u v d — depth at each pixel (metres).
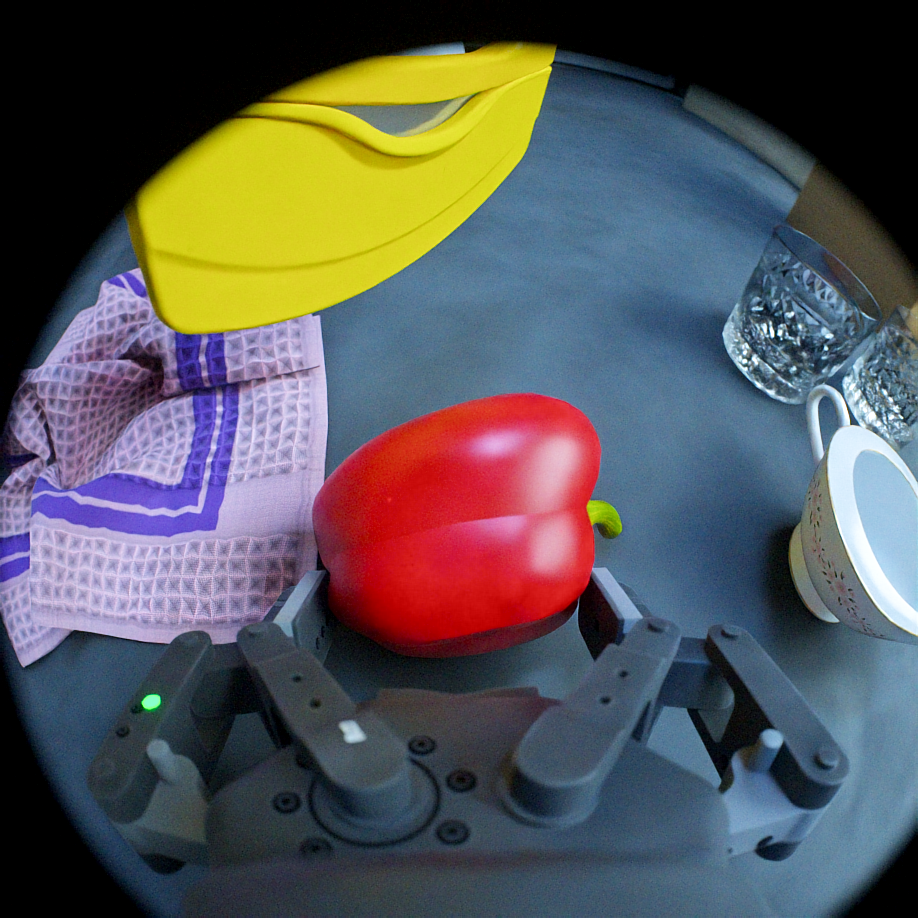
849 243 0.321
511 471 0.115
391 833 0.054
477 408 0.121
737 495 0.210
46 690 0.129
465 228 0.271
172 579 0.159
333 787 0.054
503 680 0.167
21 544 0.139
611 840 0.053
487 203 0.292
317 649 0.125
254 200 0.068
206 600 0.159
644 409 0.221
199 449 0.182
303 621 0.114
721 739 0.091
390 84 0.066
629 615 0.116
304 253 0.097
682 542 0.196
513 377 0.218
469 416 0.119
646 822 0.056
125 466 0.156
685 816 0.056
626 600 0.125
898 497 0.172
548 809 0.056
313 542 0.174
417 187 0.118
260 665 0.080
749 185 0.470
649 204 0.334
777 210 0.438
